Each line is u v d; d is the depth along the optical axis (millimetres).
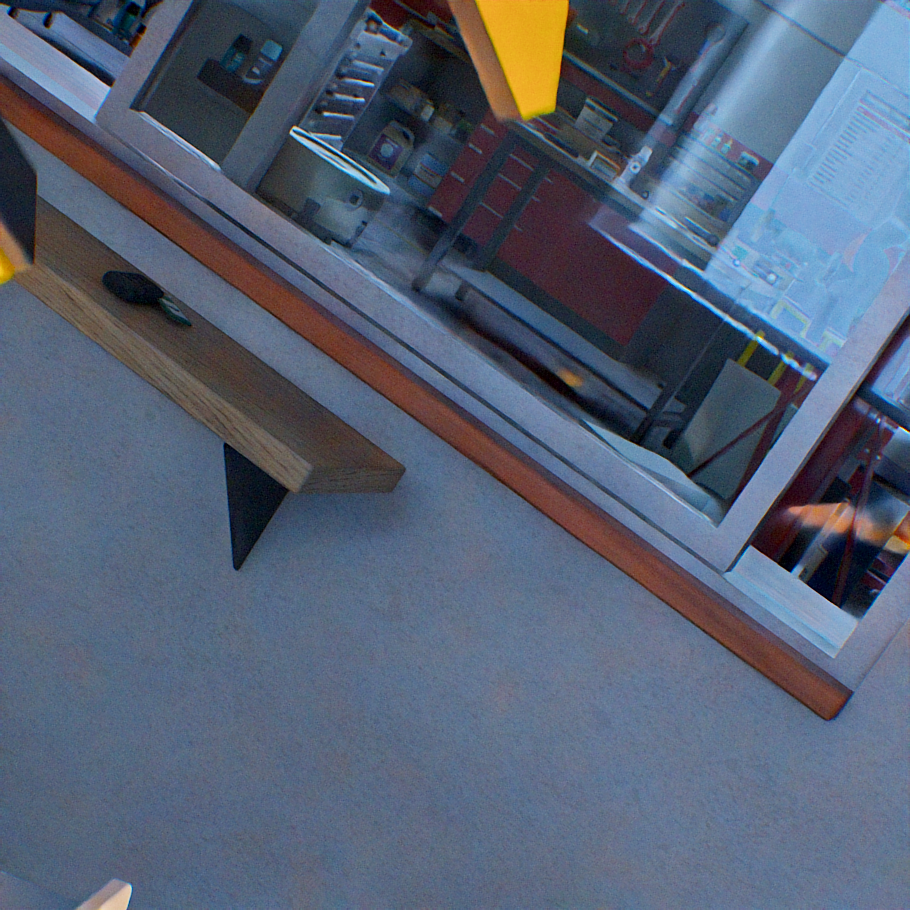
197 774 1949
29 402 2000
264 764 1927
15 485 2006
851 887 1754
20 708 2009
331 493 1758
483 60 168
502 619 1850
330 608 1903
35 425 1998
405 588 1879
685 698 1798
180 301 1938
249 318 1924
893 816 1742
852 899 1754
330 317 1895
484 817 1858
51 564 1995
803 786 1766
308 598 1910
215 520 1938
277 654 1920
